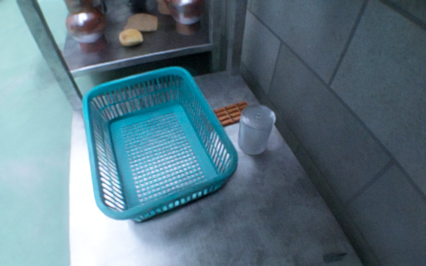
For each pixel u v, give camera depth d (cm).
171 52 91.2
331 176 54.9
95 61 86.1
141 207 39.2
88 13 79.4
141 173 56.1
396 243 39.6
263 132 52.5
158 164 57.8
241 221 49.6
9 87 109.7
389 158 38.1
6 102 102.6
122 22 106.5
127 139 62.6
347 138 47.0
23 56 128.0
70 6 75.2
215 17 86.1
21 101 102.9
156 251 45.5
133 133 63.9
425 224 33.0
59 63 57.2
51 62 56.1
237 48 73.1
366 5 34.4
